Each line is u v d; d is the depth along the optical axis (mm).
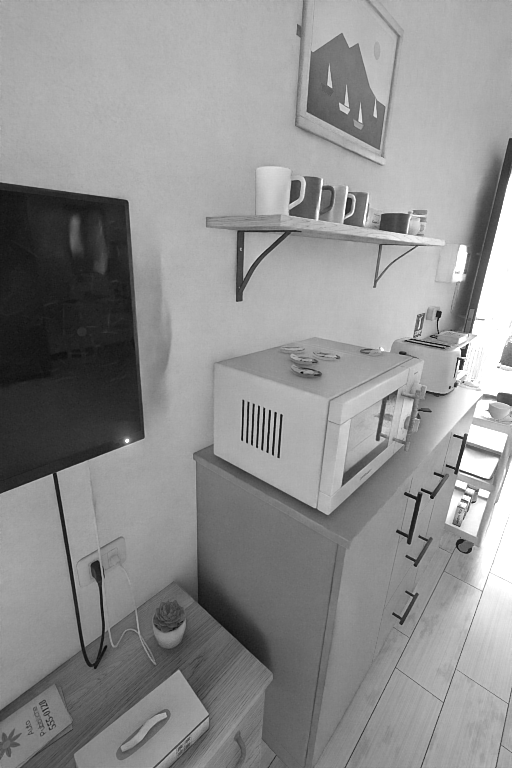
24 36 537
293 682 976
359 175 1302
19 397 544
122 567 868
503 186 2301
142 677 850
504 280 3426
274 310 1136
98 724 764
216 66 779
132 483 894
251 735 895
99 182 664
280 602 934
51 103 581
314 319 1322
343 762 1109
